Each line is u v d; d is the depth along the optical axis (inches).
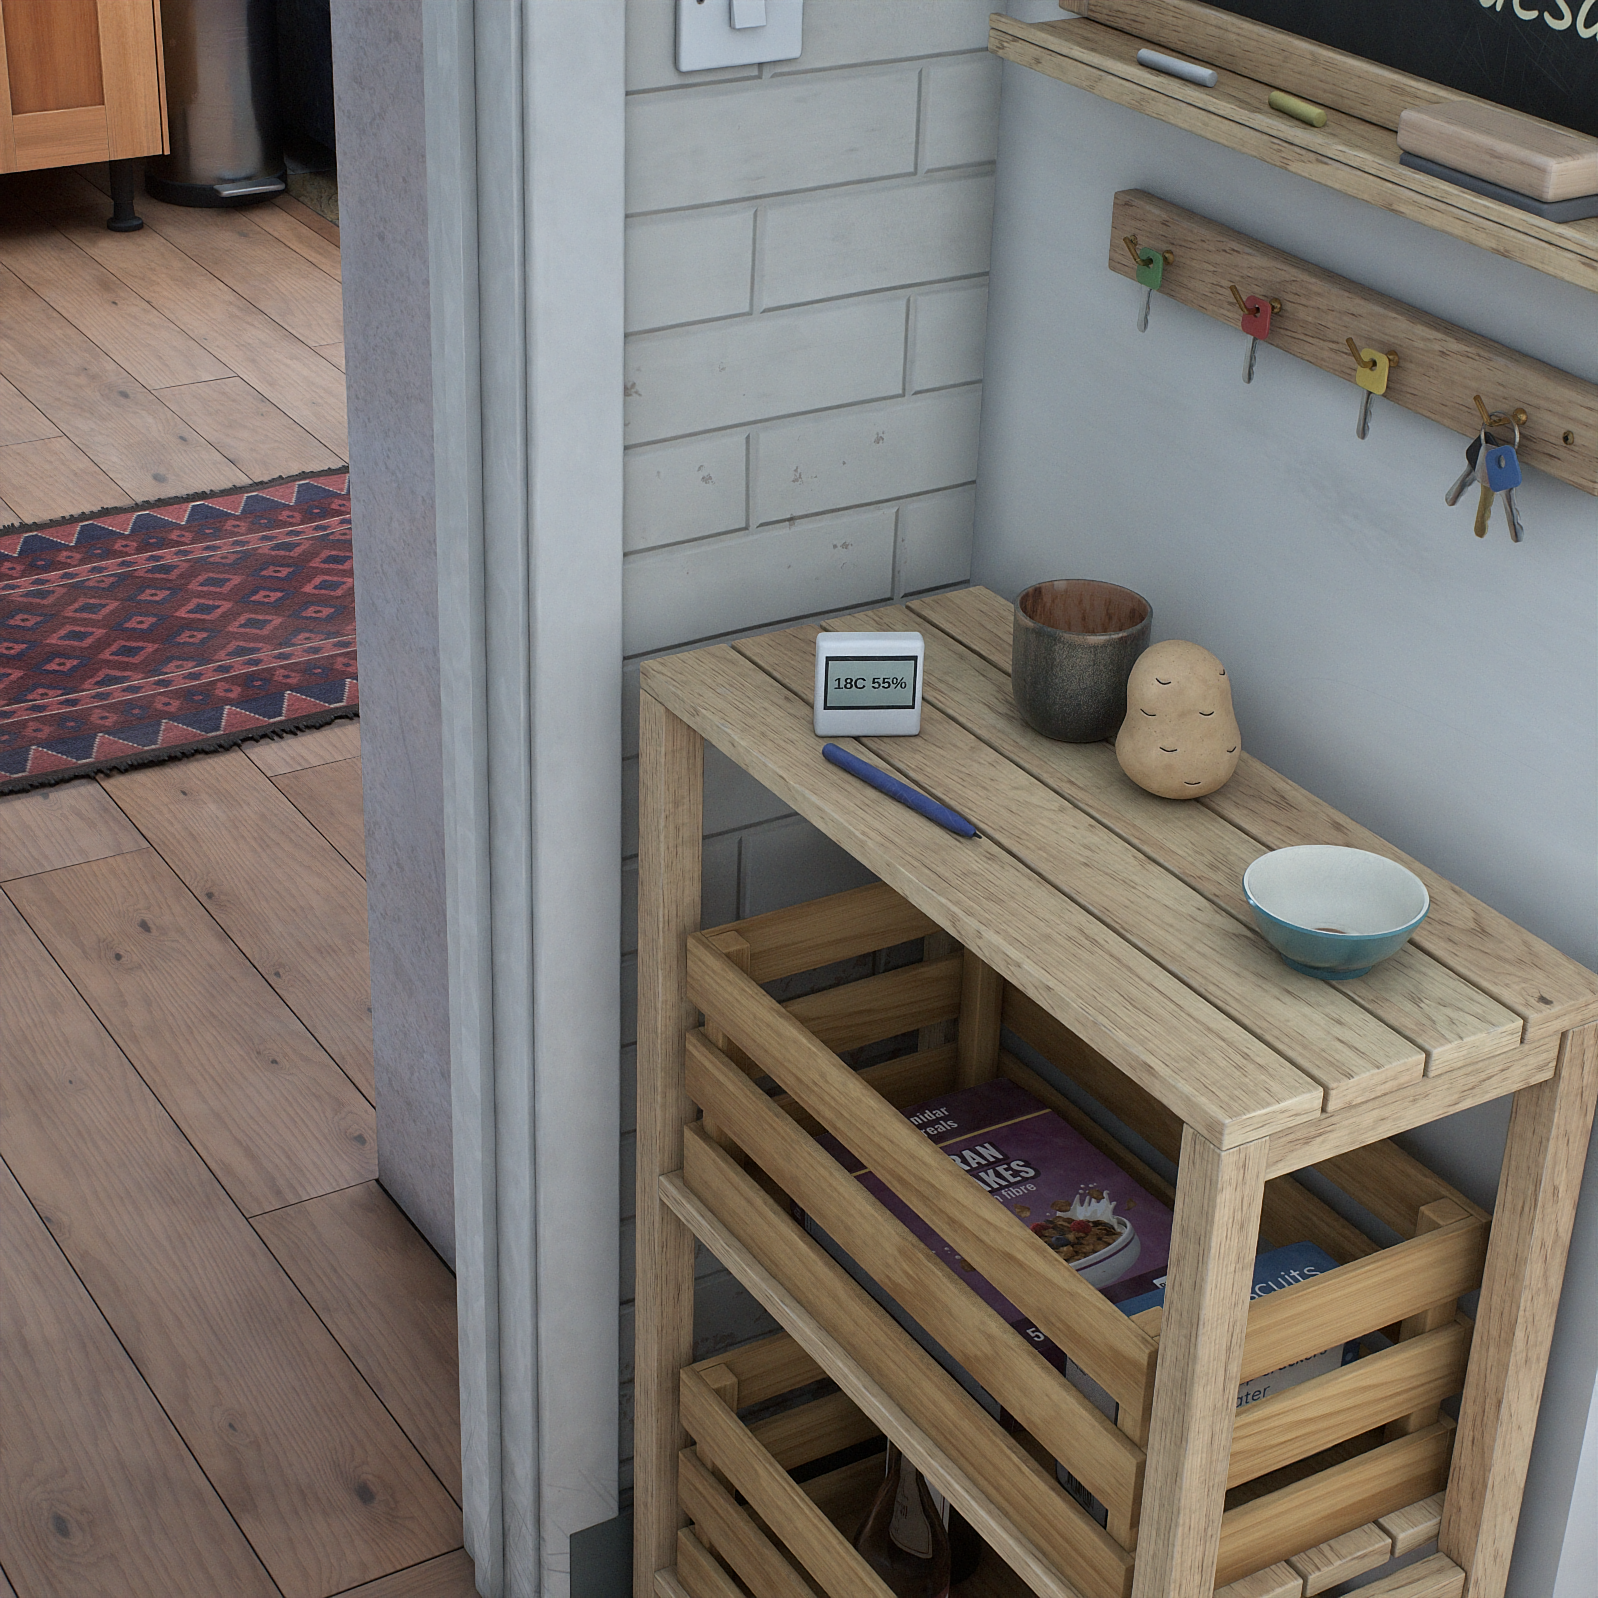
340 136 93.21
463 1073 83.95
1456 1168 69.95
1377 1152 70.14
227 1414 99.88
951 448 80.09
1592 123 58.59
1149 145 71.36
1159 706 67.83
